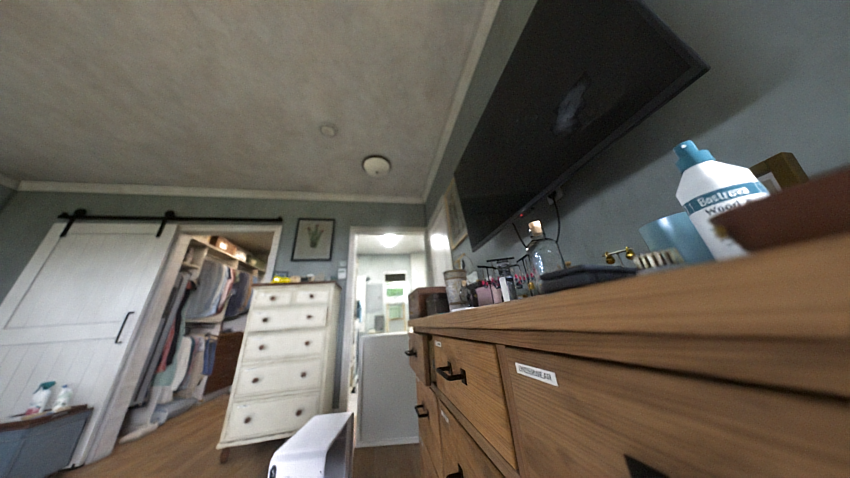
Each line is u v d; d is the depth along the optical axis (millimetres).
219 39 1349
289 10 1252
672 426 140
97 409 1775
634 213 577
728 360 119
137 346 2017
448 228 2132
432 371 754
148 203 2525
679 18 491
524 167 756
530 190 735
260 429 1630
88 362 1880
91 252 2195
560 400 226
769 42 377
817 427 93
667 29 383
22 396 1734
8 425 1415
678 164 242
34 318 1925
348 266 2652
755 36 392
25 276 2019
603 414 182
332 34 1368
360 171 2590
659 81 397
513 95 790
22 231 2197
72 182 2400
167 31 1297
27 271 2036
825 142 330
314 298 2053
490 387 368
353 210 2982
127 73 1481
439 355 681
